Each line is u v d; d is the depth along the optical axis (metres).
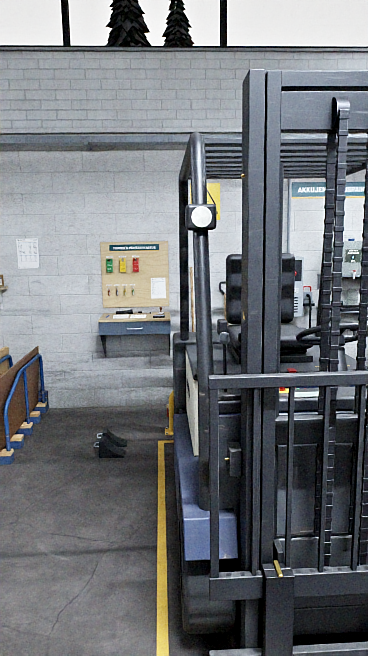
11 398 3.825
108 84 4.519
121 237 4.772
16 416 4.139
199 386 1.818
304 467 1.908
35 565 2.558
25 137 4.320
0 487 3.395
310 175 3.075
